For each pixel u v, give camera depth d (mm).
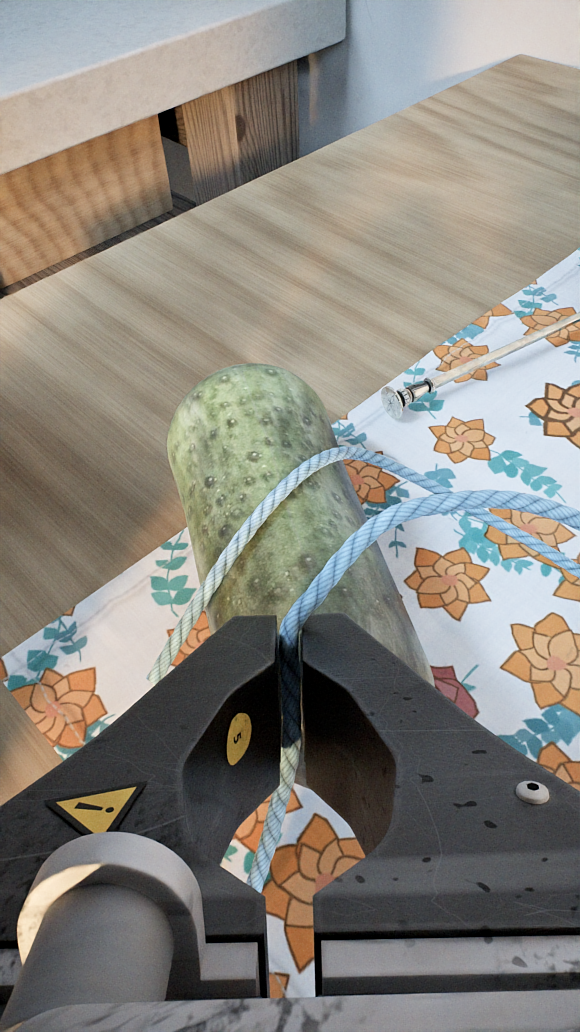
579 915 71
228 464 207
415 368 306
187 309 343
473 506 143
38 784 93
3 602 239
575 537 245
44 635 230
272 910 177
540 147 436
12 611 237
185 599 236
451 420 285
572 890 74
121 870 63
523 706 207
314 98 709
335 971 66
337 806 124
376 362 312
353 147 447
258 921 71
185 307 344
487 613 227
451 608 229
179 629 179
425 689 114
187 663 125
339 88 680
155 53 527
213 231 389
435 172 421
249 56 582
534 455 271
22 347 329
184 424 225
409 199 402
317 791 129
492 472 266
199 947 66
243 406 216
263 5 569
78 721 210
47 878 63
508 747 98
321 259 366
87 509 264
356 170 427
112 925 59
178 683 118
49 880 63
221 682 118
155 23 552
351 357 315
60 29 552
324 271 359
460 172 420
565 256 358
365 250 370
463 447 275
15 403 304
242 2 576
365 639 132
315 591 137
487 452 273
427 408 290
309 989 166
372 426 284
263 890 180
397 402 277
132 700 214
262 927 71
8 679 220
